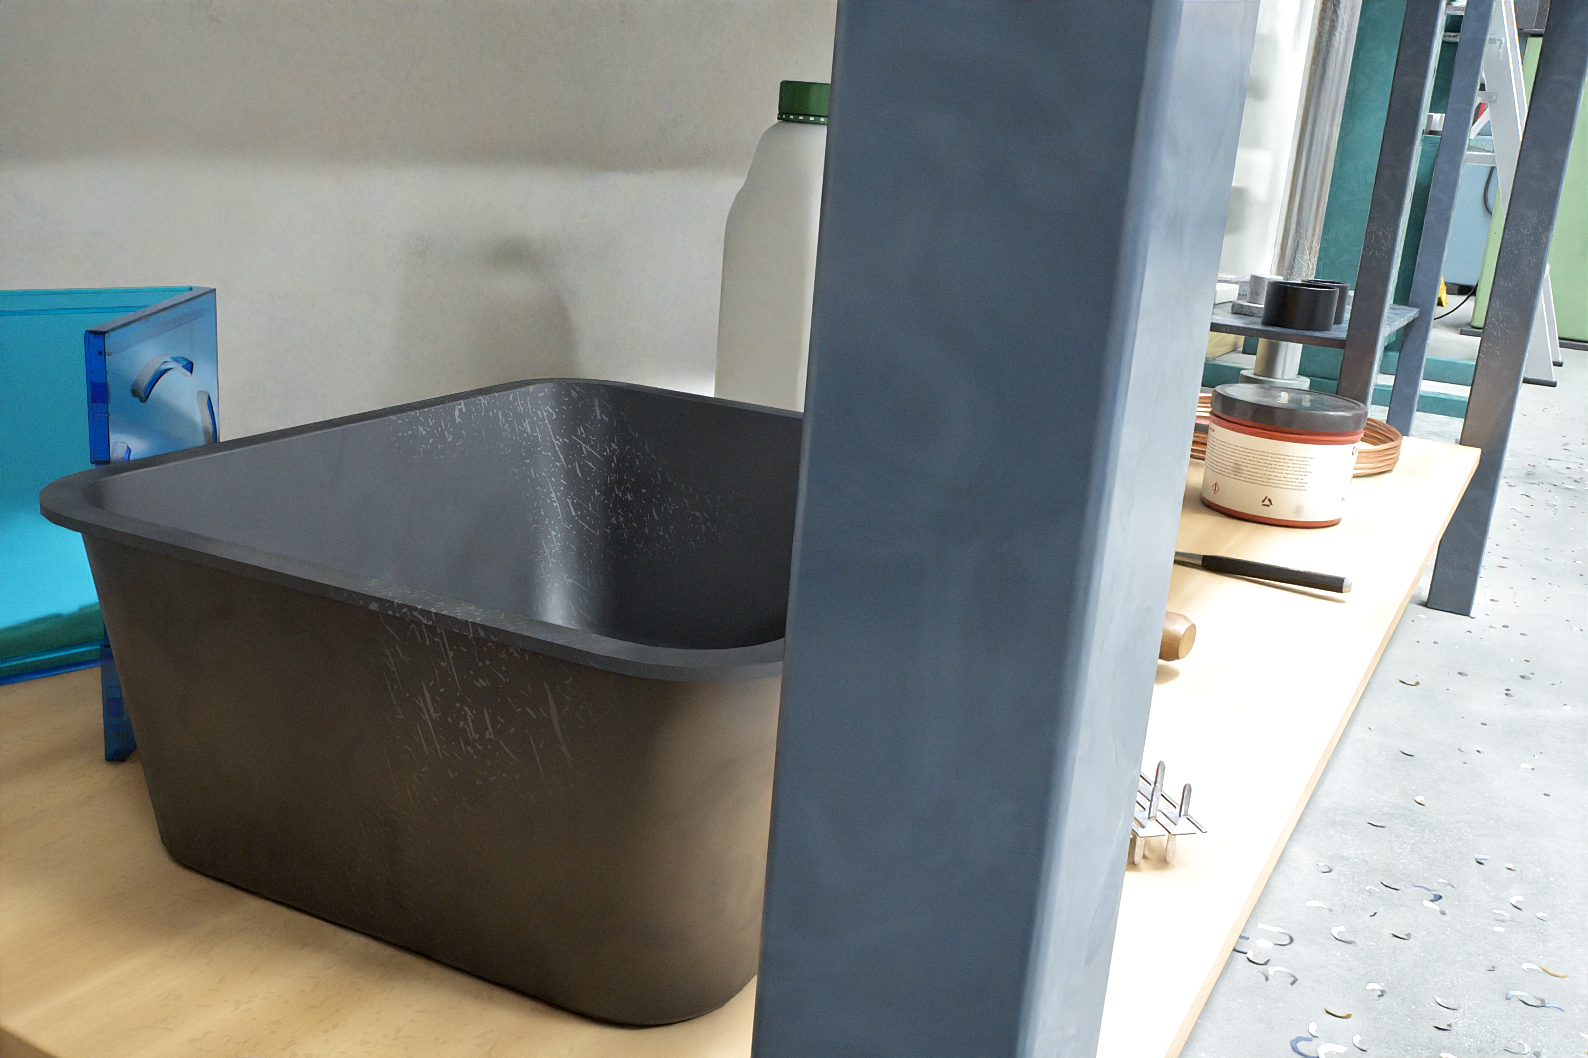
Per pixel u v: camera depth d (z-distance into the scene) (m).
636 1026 0.432
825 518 0.196
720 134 1.309
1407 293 3.254
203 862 0.487
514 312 1.106
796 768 0.206
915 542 0.190
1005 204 0.175
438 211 1.013
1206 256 0.196
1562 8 1.367
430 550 0.645
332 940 0.463
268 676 0.441
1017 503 0.182
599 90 1.144
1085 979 0.219
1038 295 0.175
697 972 0.424
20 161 0.742
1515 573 1.696
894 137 0.180
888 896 0.203
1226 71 0.186
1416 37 1.550
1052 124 0.170
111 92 0.779
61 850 0.502
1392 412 2.179
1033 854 0.190
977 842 0.194
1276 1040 0.756
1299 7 3.317
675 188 1.263
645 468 0.721
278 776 0.455
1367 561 1.013
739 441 0.698
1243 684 0.756
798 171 0.933
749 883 0.422
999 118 0.173
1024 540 0.182
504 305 1.095
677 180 1.263
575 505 0.729
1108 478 0.177
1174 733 0.684
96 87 0.771
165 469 0.511
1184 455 0.208
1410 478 1.300
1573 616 1.546
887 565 0.192
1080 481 0.177
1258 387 1.152
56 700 0.620
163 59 0.802
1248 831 0.591
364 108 0.936
